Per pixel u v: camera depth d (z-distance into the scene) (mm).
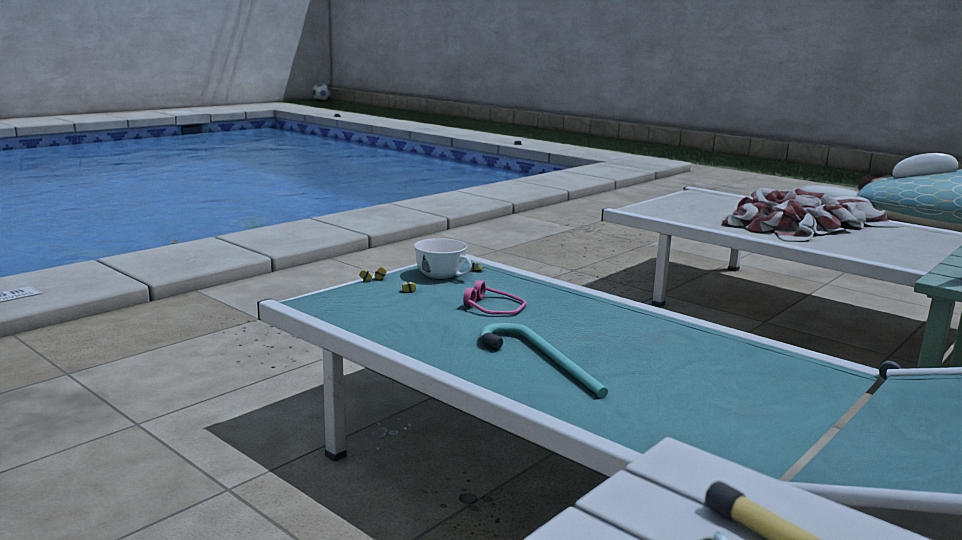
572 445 1287
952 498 965
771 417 1379
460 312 1838
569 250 3489
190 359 2267
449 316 1810
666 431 1317
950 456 1105
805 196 2797
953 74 5323
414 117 8092
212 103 8538
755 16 6115
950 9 5259
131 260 2957
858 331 2643
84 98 7542
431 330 1723
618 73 7009
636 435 1300
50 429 1865
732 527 810
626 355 1623
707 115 6538
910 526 1599
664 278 2789
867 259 2358
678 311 2777
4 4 6878
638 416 1366
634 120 6998
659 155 6072
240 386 2112
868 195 3994
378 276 2038
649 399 1431
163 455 1771
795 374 1553
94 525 1522
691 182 5131
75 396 2029
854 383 1521
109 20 7558
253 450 1803
